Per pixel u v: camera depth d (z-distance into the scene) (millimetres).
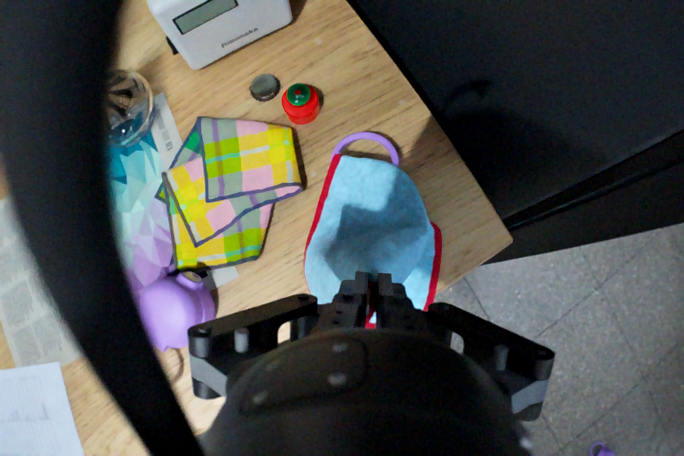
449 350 84
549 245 474
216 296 381
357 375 68
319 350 79
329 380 67
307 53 410
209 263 383
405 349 78
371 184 342
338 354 76
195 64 390
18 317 383
